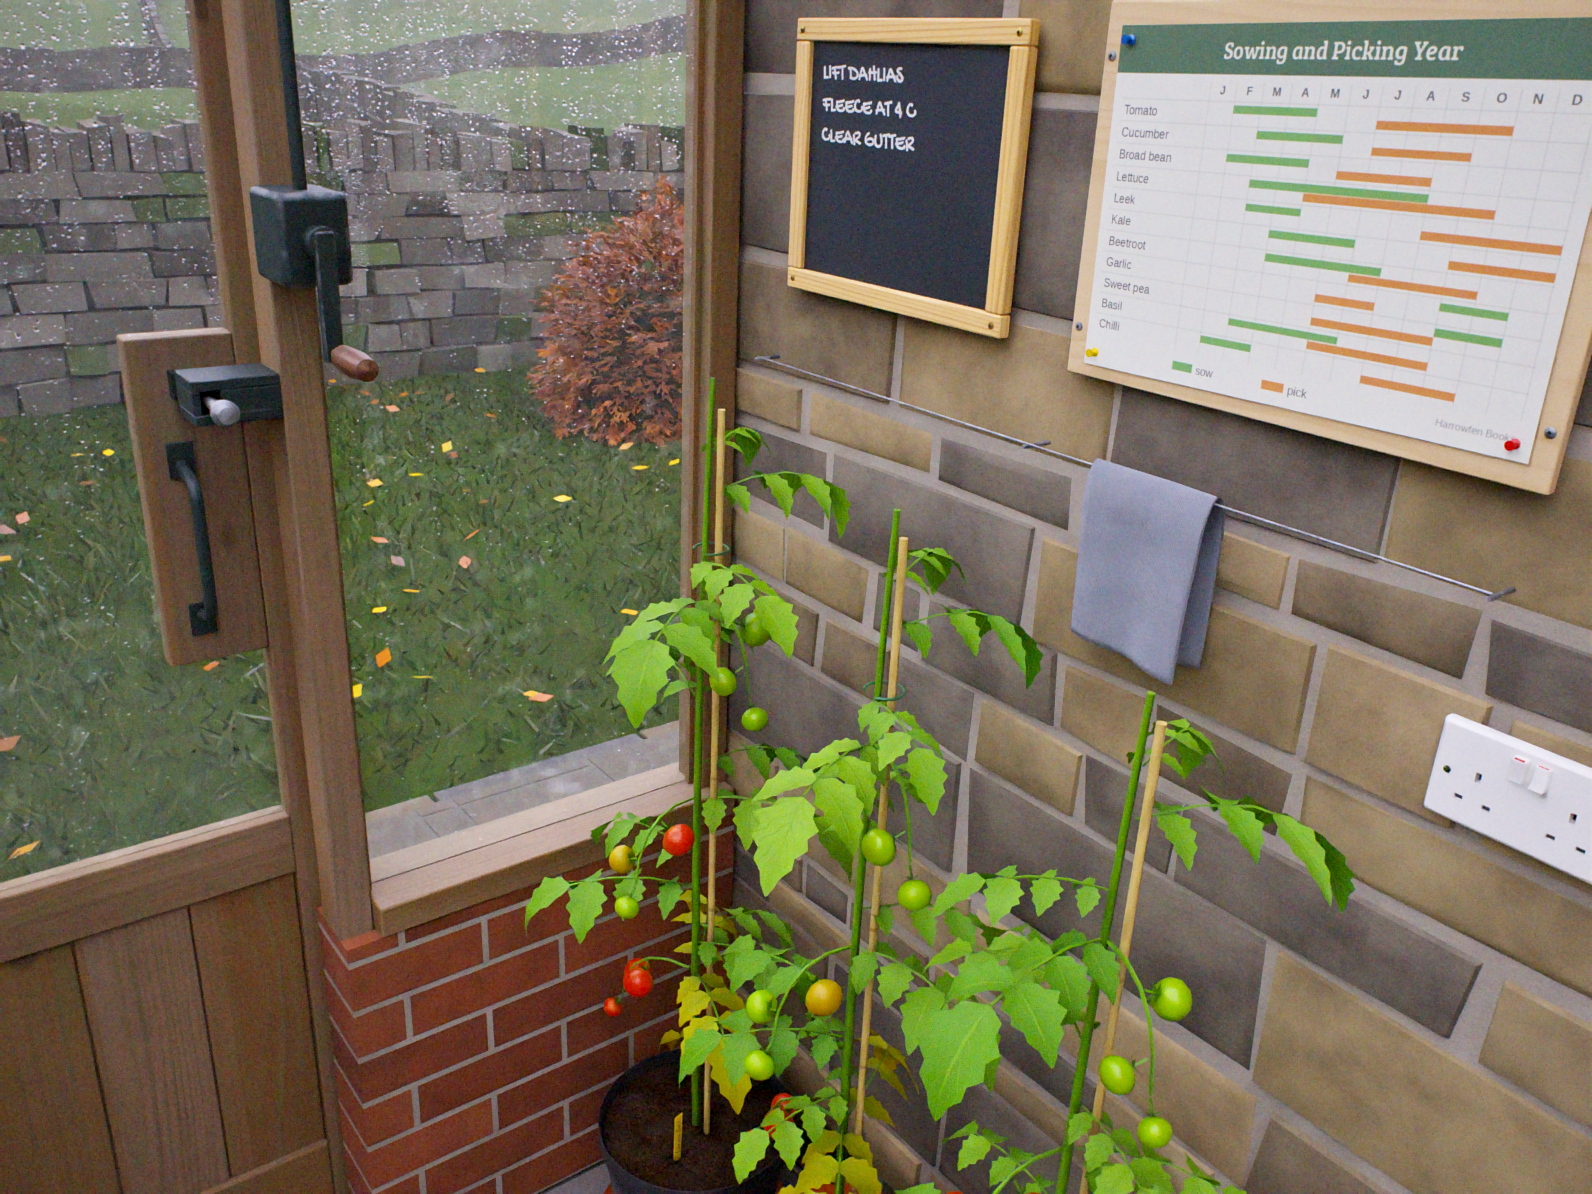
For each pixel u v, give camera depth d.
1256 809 1.080
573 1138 1.986
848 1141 1.471
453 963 1.738
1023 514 1.392
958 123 1.325
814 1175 1.415
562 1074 1.928
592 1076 1.968
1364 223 1.007
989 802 1.523
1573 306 0.904
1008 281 1.313
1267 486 1.142
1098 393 1.276
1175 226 1.142
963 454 1.441
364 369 1.221
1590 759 0.973
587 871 1.830
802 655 1.763
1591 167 0.877
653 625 1.405
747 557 1.823
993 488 1.414
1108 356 1.227
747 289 1.691
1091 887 1.091
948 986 1.331
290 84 1.234
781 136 1.578
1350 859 1.153
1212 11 1.076
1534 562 0.980
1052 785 1.426
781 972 1.470
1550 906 1.021
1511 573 0.996
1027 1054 1.548
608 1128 1.804
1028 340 1.334
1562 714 0.983
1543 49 0.885
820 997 1.338
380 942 1.656
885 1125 1.837
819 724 1.751
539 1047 1.882
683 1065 1.441
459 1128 1.839
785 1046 1.423
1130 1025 1.407
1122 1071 1.027
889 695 1.277
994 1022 0.983
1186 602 1.159
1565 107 0.882
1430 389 0.992
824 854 1.814
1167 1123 1.041
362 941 1.648
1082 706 1.365
